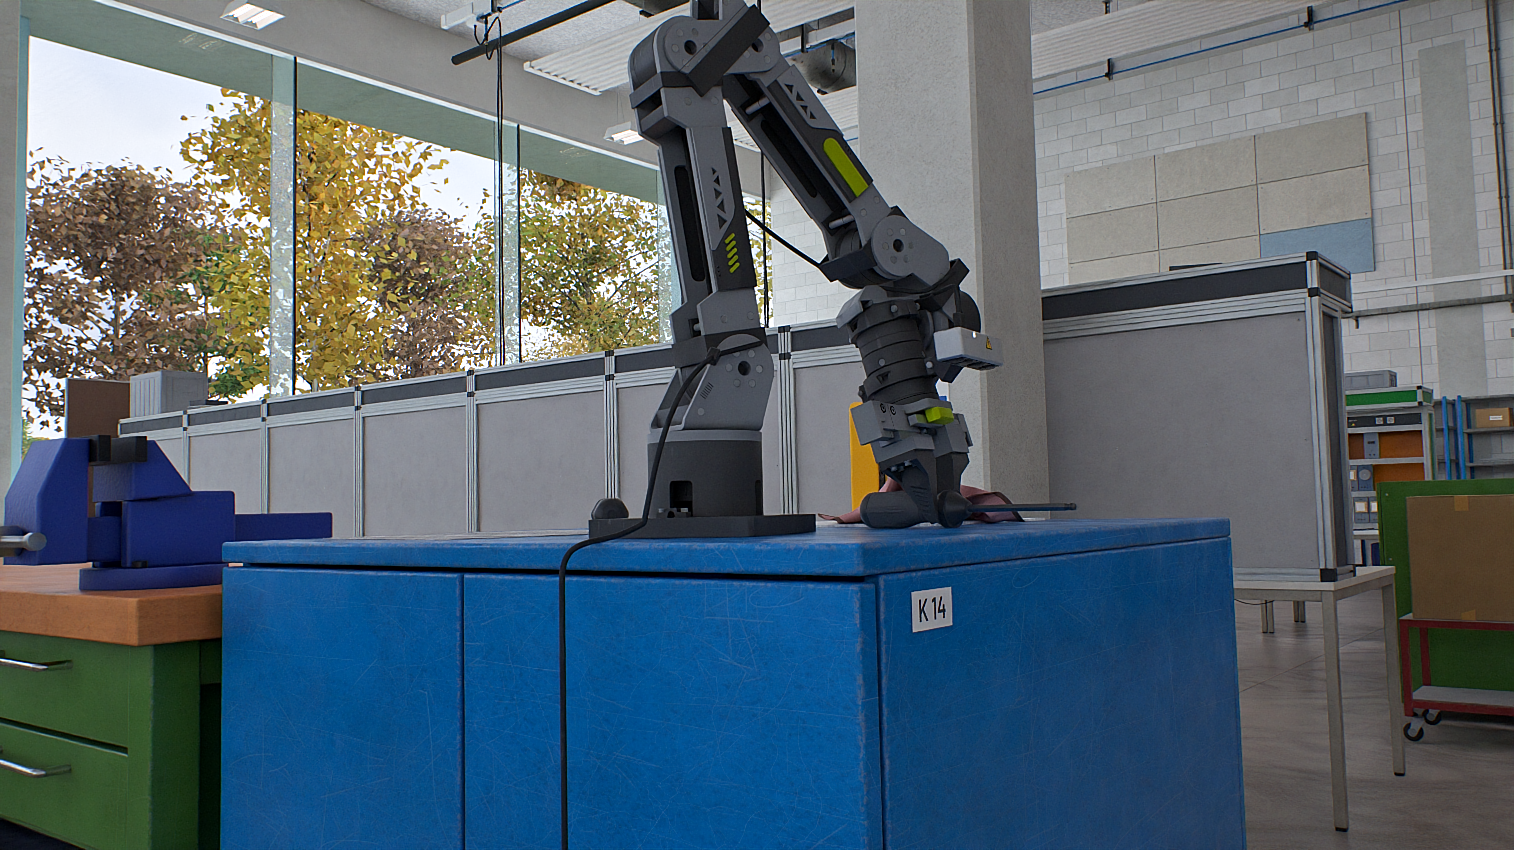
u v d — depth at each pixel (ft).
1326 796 13.160
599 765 2.704
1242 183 46.732
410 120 49.901
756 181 60.834
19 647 4.550
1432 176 42.702
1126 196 49.651
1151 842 3.345
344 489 22.994
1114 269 49.848
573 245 99.342
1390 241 43.476
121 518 4.201
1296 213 45.434
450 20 38.630
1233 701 3.985
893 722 2.342
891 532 3.040
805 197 3.516
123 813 3.957
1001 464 12.288
